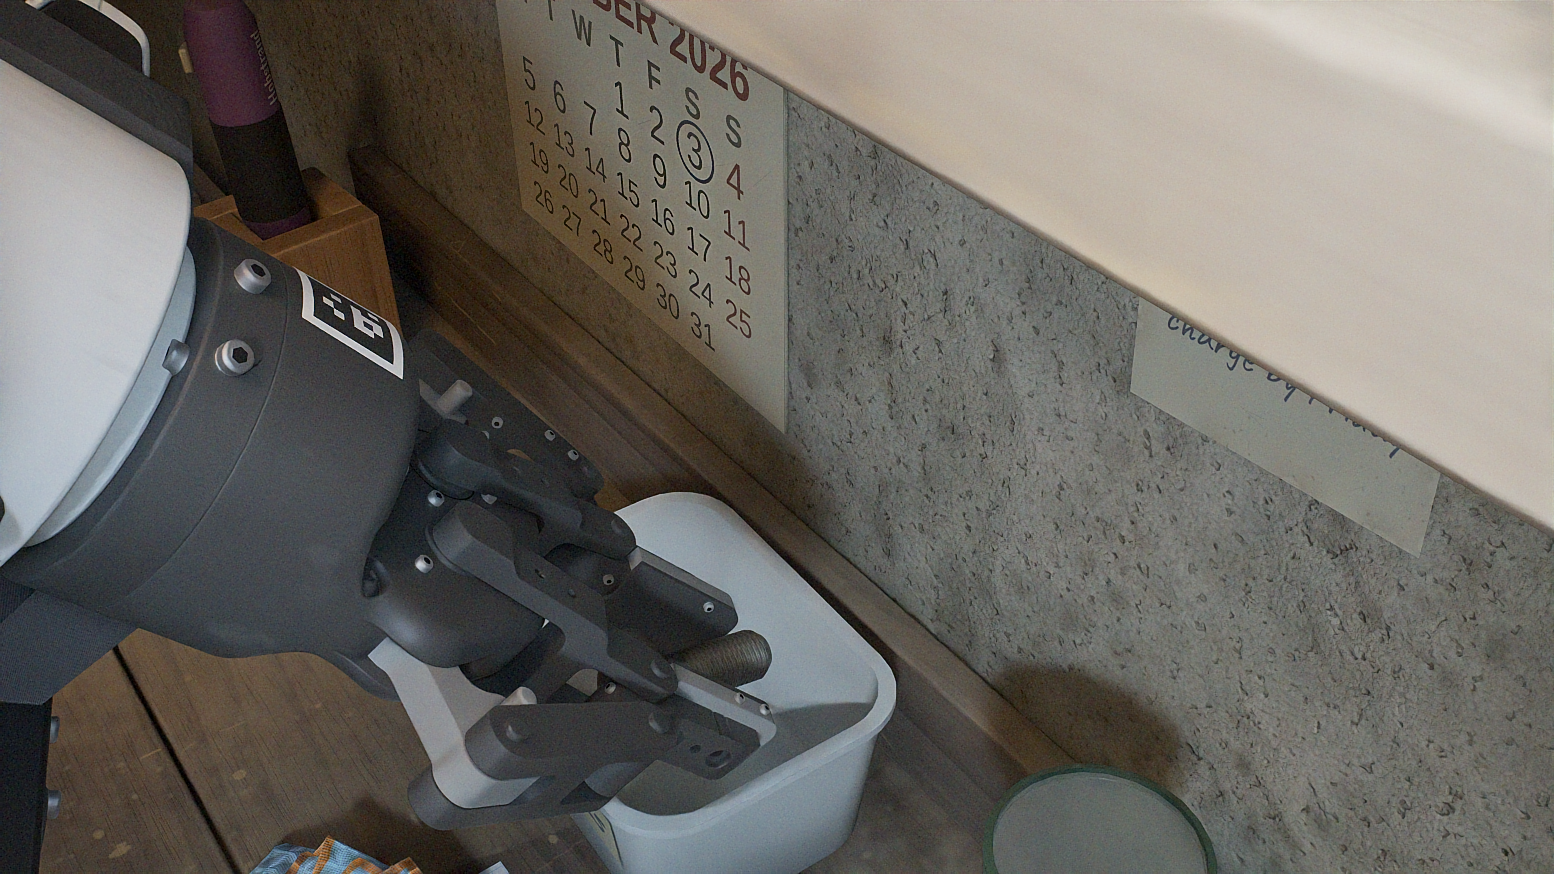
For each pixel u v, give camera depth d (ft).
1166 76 0.293
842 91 0.382
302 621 0.942
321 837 2.151
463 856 2.121
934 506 2.007
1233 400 1.473
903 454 2.021
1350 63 0.259
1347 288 0.277
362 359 0.948
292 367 0.902
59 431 0.794
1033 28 0.317
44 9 0.973
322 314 0.942
